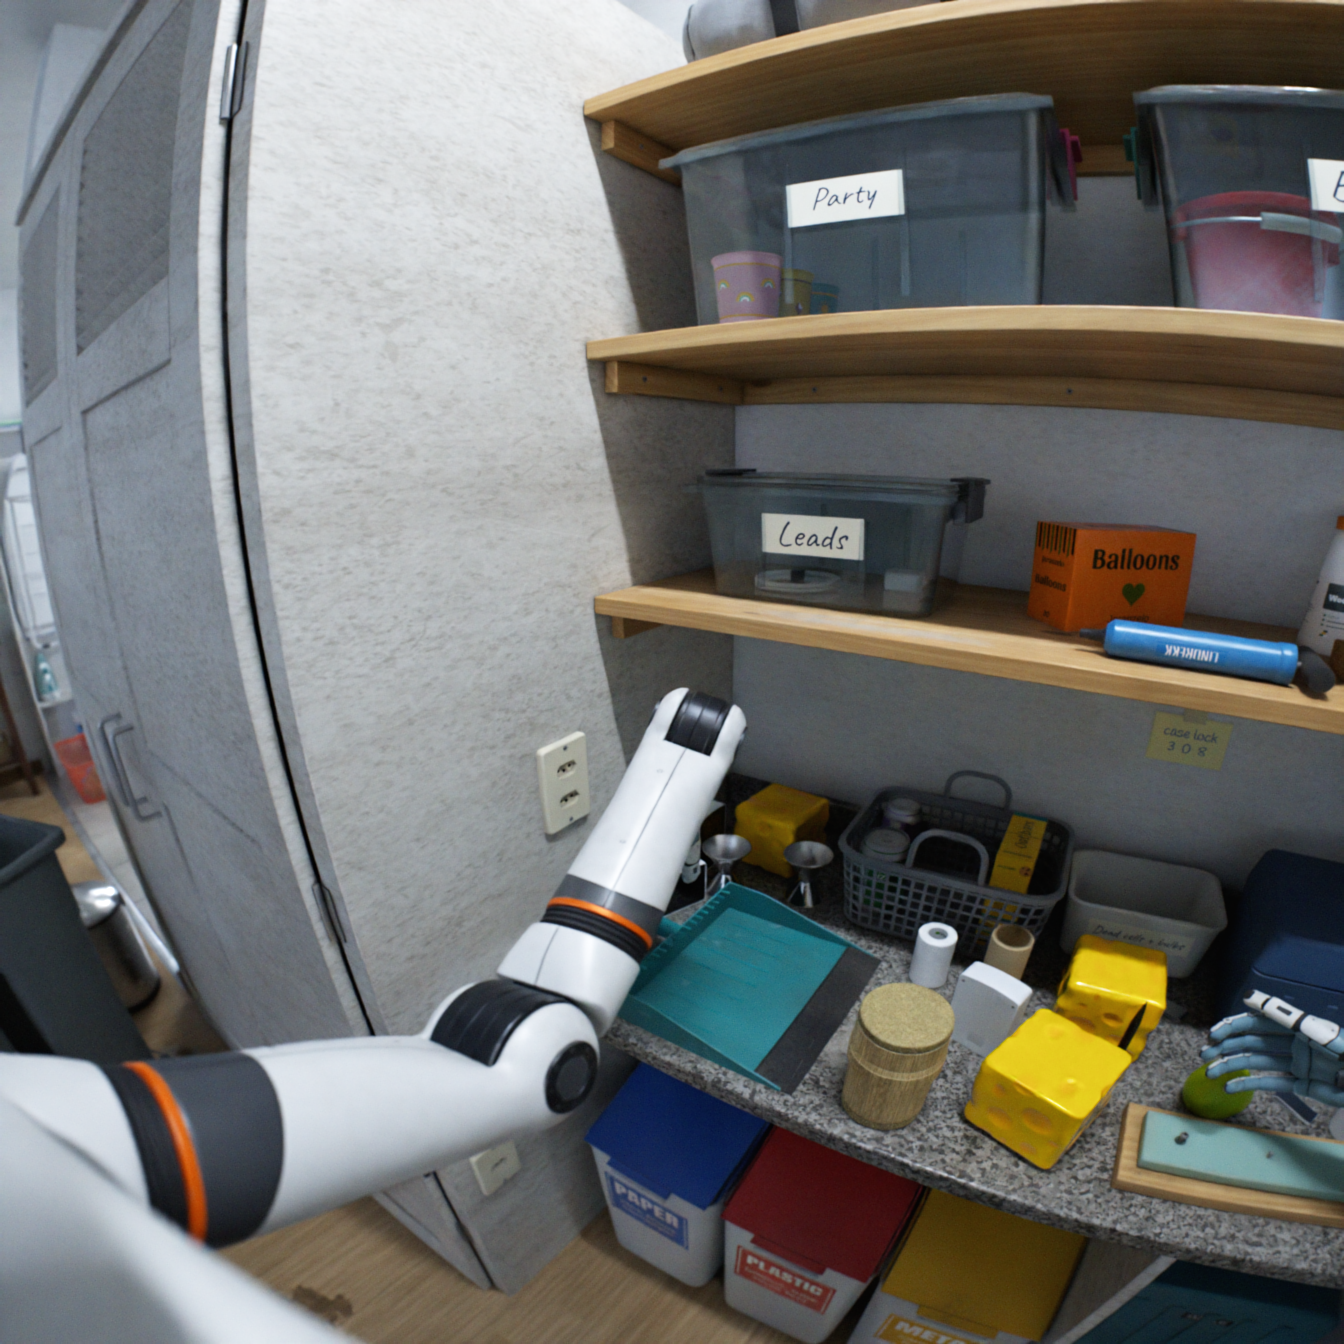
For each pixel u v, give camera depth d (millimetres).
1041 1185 447
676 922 863
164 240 461
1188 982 659
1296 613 636
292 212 426
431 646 627
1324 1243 297
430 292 545
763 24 528
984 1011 600
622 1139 892
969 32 419
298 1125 220
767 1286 785
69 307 676
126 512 655
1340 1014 452
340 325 486
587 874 453
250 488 474
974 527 842
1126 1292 417
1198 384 624
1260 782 698
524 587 712
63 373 737
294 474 486
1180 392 638
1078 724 826
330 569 529
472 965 734
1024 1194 441
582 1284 945
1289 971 485
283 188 413
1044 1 358
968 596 788
